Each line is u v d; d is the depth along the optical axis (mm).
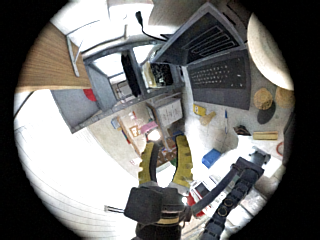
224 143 1026
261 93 105
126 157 2442
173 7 131
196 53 224
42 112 411
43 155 366
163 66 499
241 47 109
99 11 83
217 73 250
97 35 175
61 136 793
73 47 138
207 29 97
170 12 158
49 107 475
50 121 640
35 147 291
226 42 118
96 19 105
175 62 334
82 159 1062
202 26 93
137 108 2068
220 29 82
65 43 95
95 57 307
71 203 354
